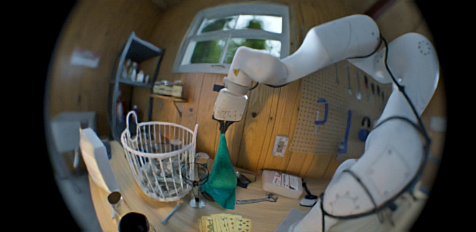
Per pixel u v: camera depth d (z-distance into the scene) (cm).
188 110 63.8
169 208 16.4
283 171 53.4
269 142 54.8
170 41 69.5
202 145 62.4
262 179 45.9
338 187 7.7
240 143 57.7
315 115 47.4
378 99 32.8
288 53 51.6
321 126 46.7
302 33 46.9
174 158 38.6
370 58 8.6
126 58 55.8
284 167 53.3
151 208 11.9
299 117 49.2
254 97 55.8
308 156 50.6
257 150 56.1
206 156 52.4
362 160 6.1
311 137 48.0
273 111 54.2
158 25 79.5
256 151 56.2
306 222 12.3
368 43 5.1
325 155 48.2
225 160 35.8
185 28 65.9
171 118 67.5
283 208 27.2
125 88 78.1
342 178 8.0
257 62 18.2
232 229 16.4
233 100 29.7
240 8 61.3
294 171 52.1
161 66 70.8
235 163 58.6
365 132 32.5
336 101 44.4
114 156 17.0
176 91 54.1
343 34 7.6
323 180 44.0
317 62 16.0
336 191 7.6
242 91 27.6
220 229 15.6
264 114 55.1
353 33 6.2
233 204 28.1
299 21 48.3
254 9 60.9
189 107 63.6
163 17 78.6
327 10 40.4
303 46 18.5
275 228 17.3
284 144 49.4
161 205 15.6
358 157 40.8
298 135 49.4
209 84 60.5
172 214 14.7
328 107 45.7
